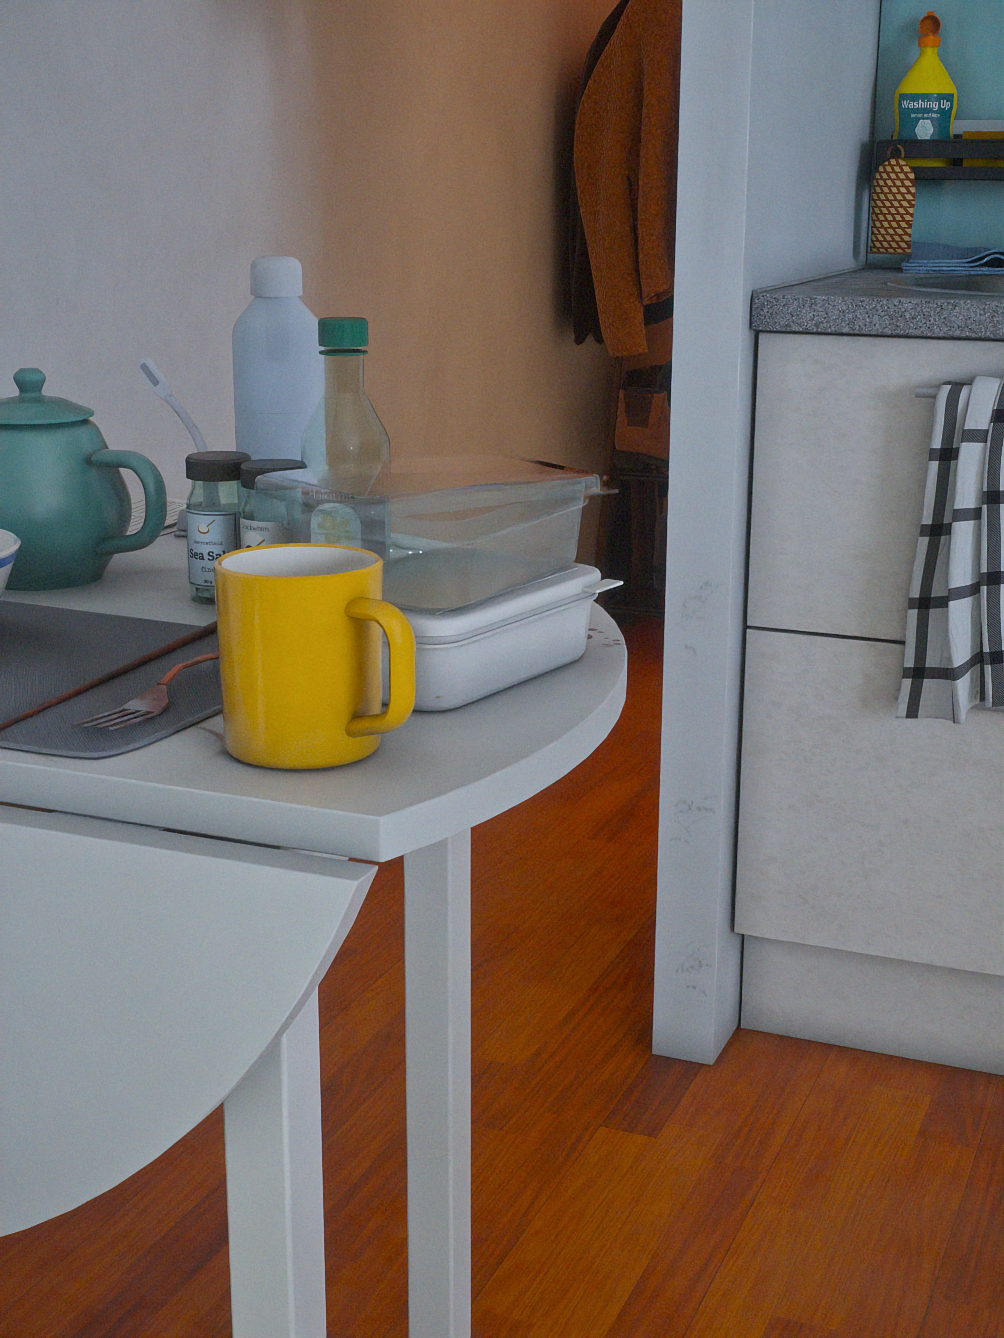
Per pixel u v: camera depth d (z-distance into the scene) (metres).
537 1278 1.758
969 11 2.366
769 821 2.124
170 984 0.855
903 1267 1.778
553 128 3.672
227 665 0.876
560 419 3.885
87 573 1.259
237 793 0.846
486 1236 1.826
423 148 3.130
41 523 1.214
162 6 2.370
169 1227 1.840
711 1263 1.783
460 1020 1.331
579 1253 1.798
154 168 2.393
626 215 3.547
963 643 1.896
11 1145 0.920
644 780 3.188
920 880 2.071
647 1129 2.031
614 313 3.585
